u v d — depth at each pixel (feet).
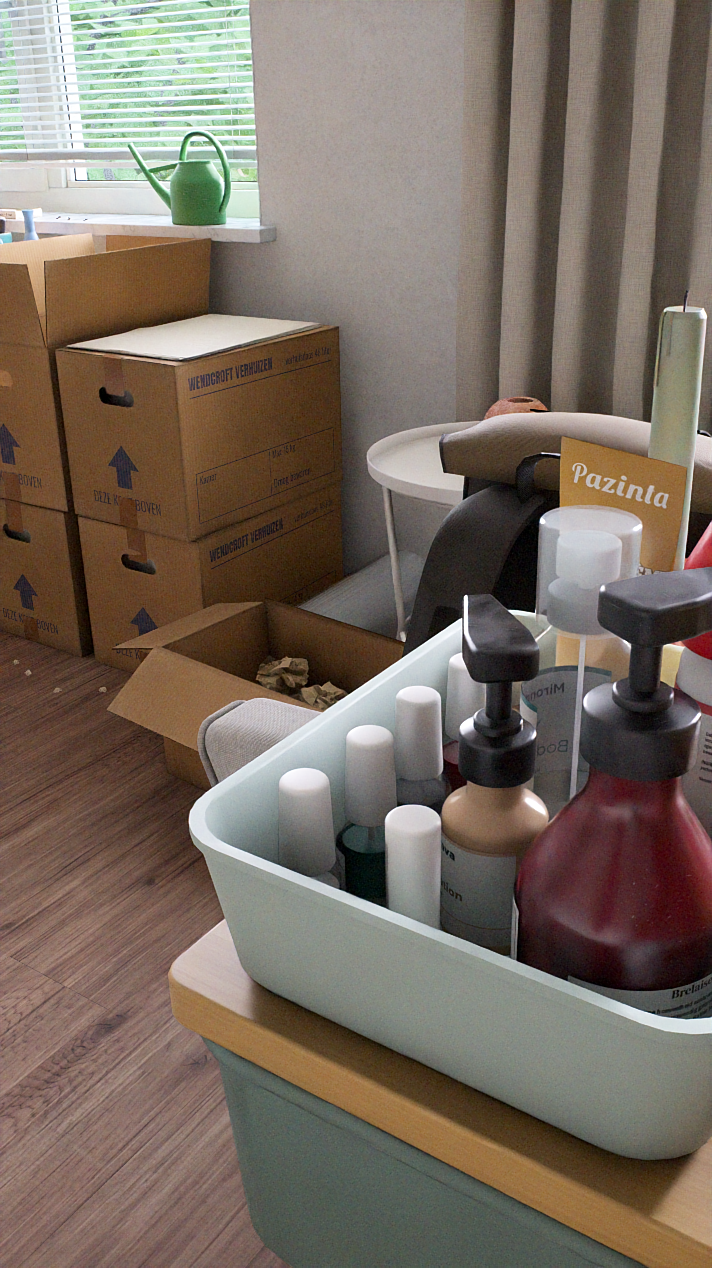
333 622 6.588
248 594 7.596
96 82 8.858
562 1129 1.060
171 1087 4.462
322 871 1.238
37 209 9.518
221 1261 3.768
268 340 7.278
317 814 1.211
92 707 7.405
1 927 5.379
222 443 7.063
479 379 7.328
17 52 9.586
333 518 8.269
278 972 1.201
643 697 0.976
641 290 6.336
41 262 8.354
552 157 6.608
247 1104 1.293
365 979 1.116
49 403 7.351
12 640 8.398
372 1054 1.164
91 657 8.102
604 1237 1.017
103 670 7.905
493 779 1.195
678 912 0.988
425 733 1.386
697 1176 1.020
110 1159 4.153
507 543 2.844
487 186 6.814
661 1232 0.975
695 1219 0.980
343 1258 1.309
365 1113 1.149
